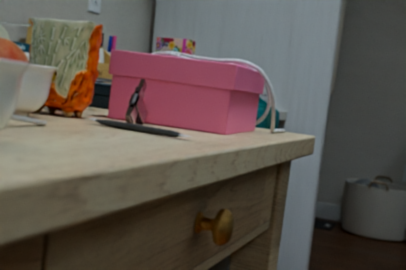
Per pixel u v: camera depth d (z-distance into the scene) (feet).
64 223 1.116
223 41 7.578
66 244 1.353
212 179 1.865
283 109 7.458
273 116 3.038
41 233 1.054
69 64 2.386
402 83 15.575
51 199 1.065
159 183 1.492
